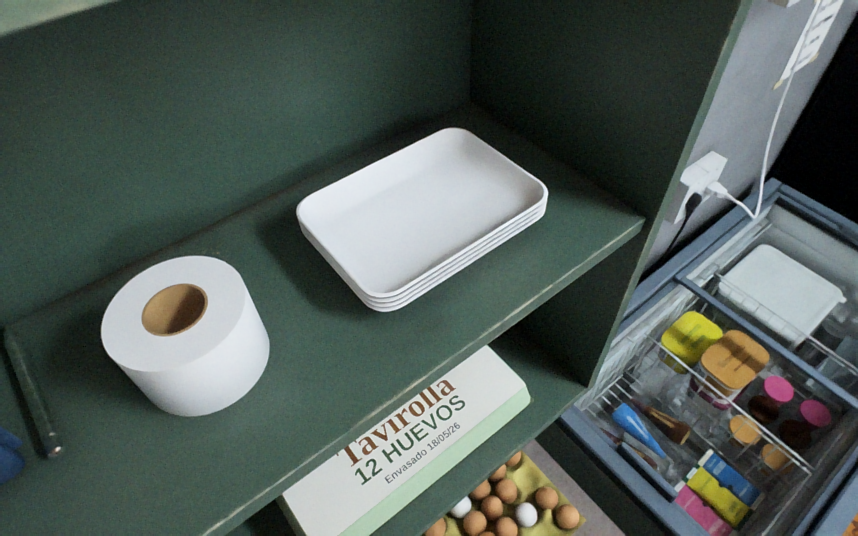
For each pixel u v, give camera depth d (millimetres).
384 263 417
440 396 619
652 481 1066
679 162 420
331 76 465
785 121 1529
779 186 1627
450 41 527
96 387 374
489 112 579
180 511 319
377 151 539
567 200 488
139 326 334
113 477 333
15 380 378
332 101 481
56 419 359
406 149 483
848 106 1470
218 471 335
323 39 439
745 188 1691
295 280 433
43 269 403
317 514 538
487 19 510
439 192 469
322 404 363
